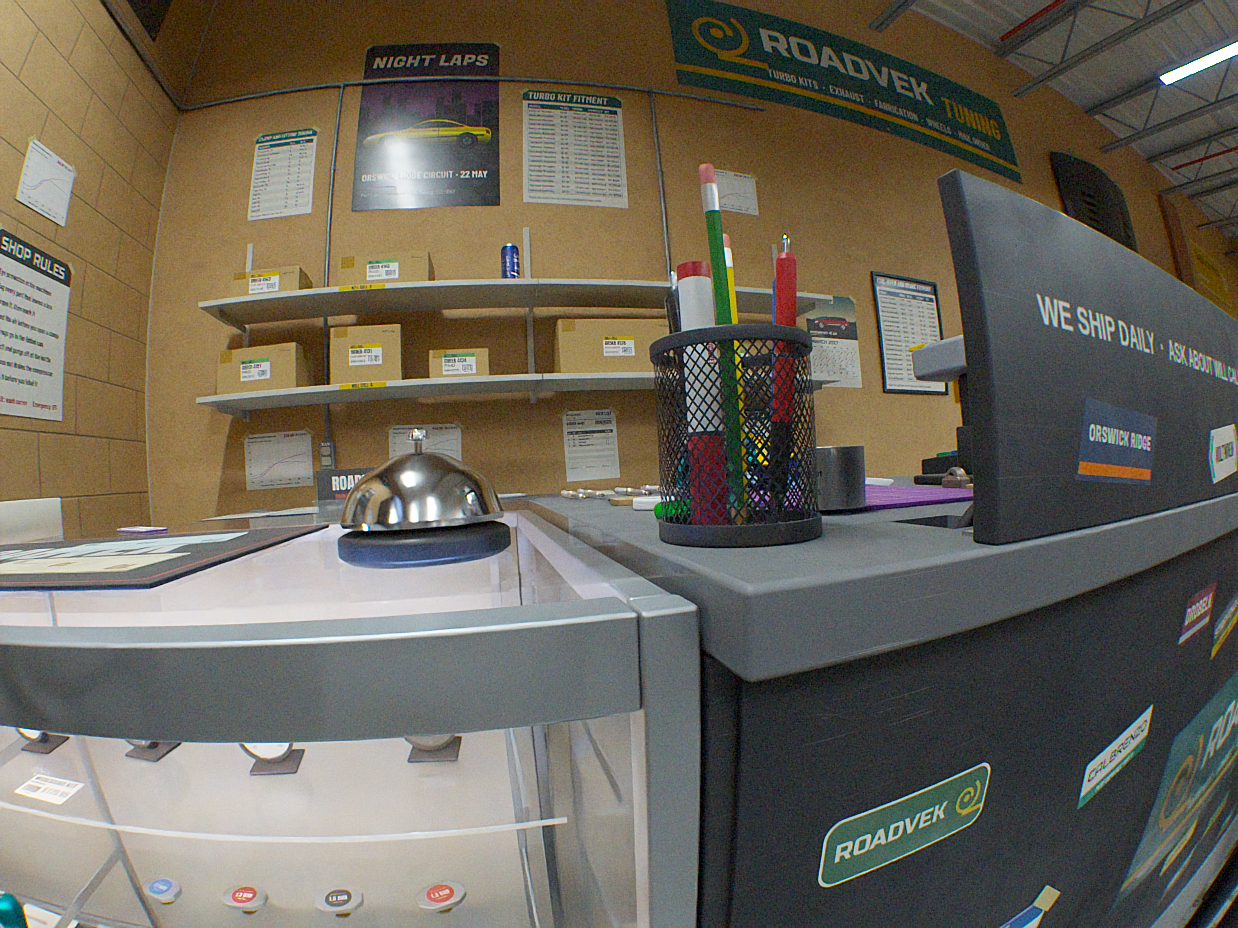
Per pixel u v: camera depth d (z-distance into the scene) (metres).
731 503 0.237
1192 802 0.350
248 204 1.856
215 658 0.158
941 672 0.214
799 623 0.166
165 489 1.852
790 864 0.203
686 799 0.194
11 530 0.429
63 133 1.005
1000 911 0.249
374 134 1.948
